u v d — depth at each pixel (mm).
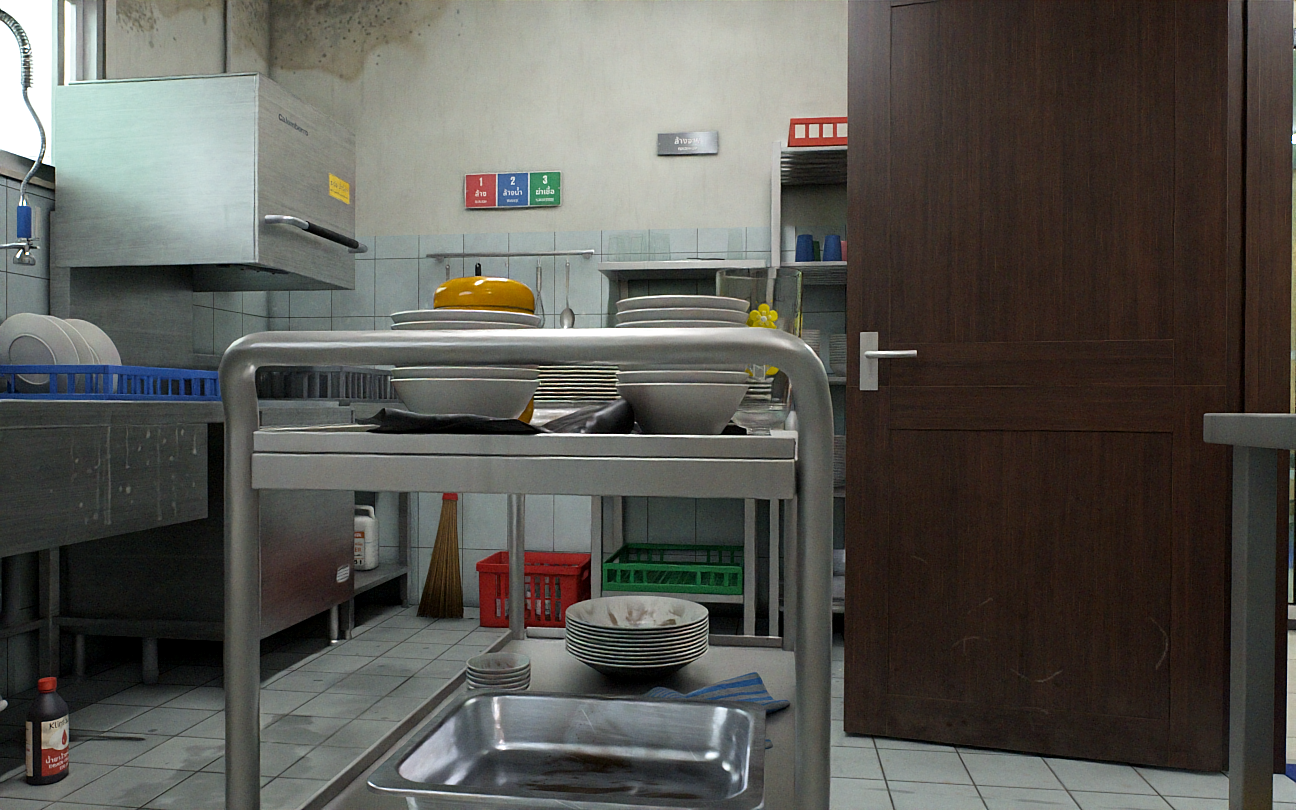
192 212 2710
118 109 2743
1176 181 2147
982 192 2284
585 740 955
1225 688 2161
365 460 677
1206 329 2129
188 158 2711
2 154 2671
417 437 673
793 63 3706
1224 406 2119
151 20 3263
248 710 697
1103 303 2200
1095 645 2210
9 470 1815
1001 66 2268
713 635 1424
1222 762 2163
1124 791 2050
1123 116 2184
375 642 3321
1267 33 2138
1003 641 2275
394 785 736
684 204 3773
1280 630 2143
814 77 3695
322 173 3062
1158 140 2161
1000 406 2272
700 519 3774
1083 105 2211
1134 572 2183
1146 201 2170
